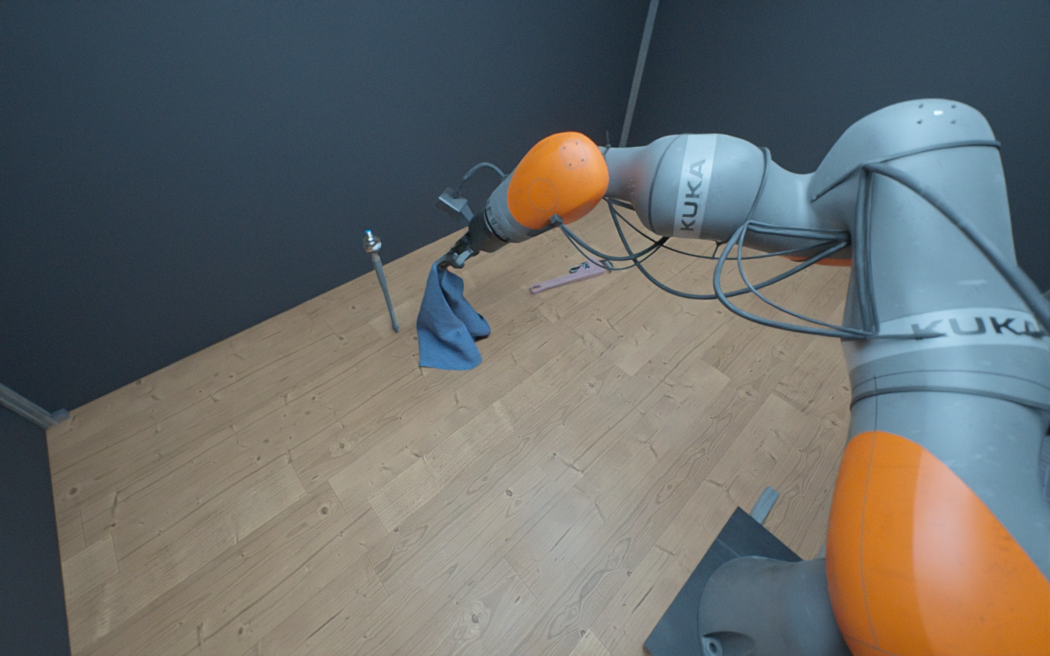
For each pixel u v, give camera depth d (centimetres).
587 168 53.9
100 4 56.8
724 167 47.6
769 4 110.6
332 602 61.9
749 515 69.4
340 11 76.1
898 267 37.6
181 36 63.9
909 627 27.5
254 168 81.1
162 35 62.4
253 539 67.6
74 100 60.1
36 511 66.2
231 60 69.5
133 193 70.6
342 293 109.0
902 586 28.4
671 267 119.7
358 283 111.9
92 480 73.7
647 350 97.6
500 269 117.4
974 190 35.2
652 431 82.8
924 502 29.8
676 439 81.7
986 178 35.3
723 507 72.8
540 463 77.7
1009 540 26.8
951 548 27.8
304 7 72.2
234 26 67.4
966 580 26.7
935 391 33.2
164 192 73.4
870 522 31.8
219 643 58.3
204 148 73.8
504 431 82.1
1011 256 35.3
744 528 68.0
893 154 38.1
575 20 114.7
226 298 91.8
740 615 52.6
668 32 133.0
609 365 94.2
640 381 91.3
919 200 36.7
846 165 42.8
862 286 38.4
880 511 31.5
